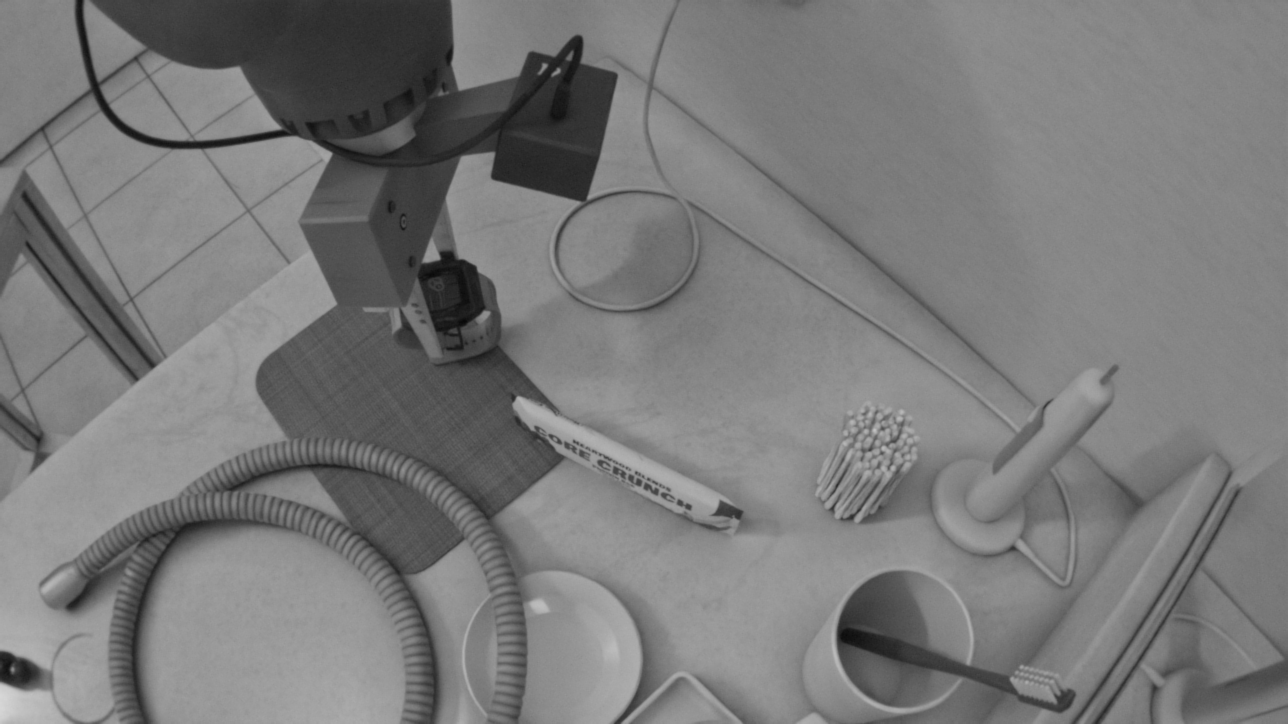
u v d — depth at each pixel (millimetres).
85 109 1831
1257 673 242
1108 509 551
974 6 428
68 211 1682
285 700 472
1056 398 424
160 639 481
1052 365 553
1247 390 426
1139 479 544
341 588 507
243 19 277
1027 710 418
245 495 505
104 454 535
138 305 1577
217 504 497
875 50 505
